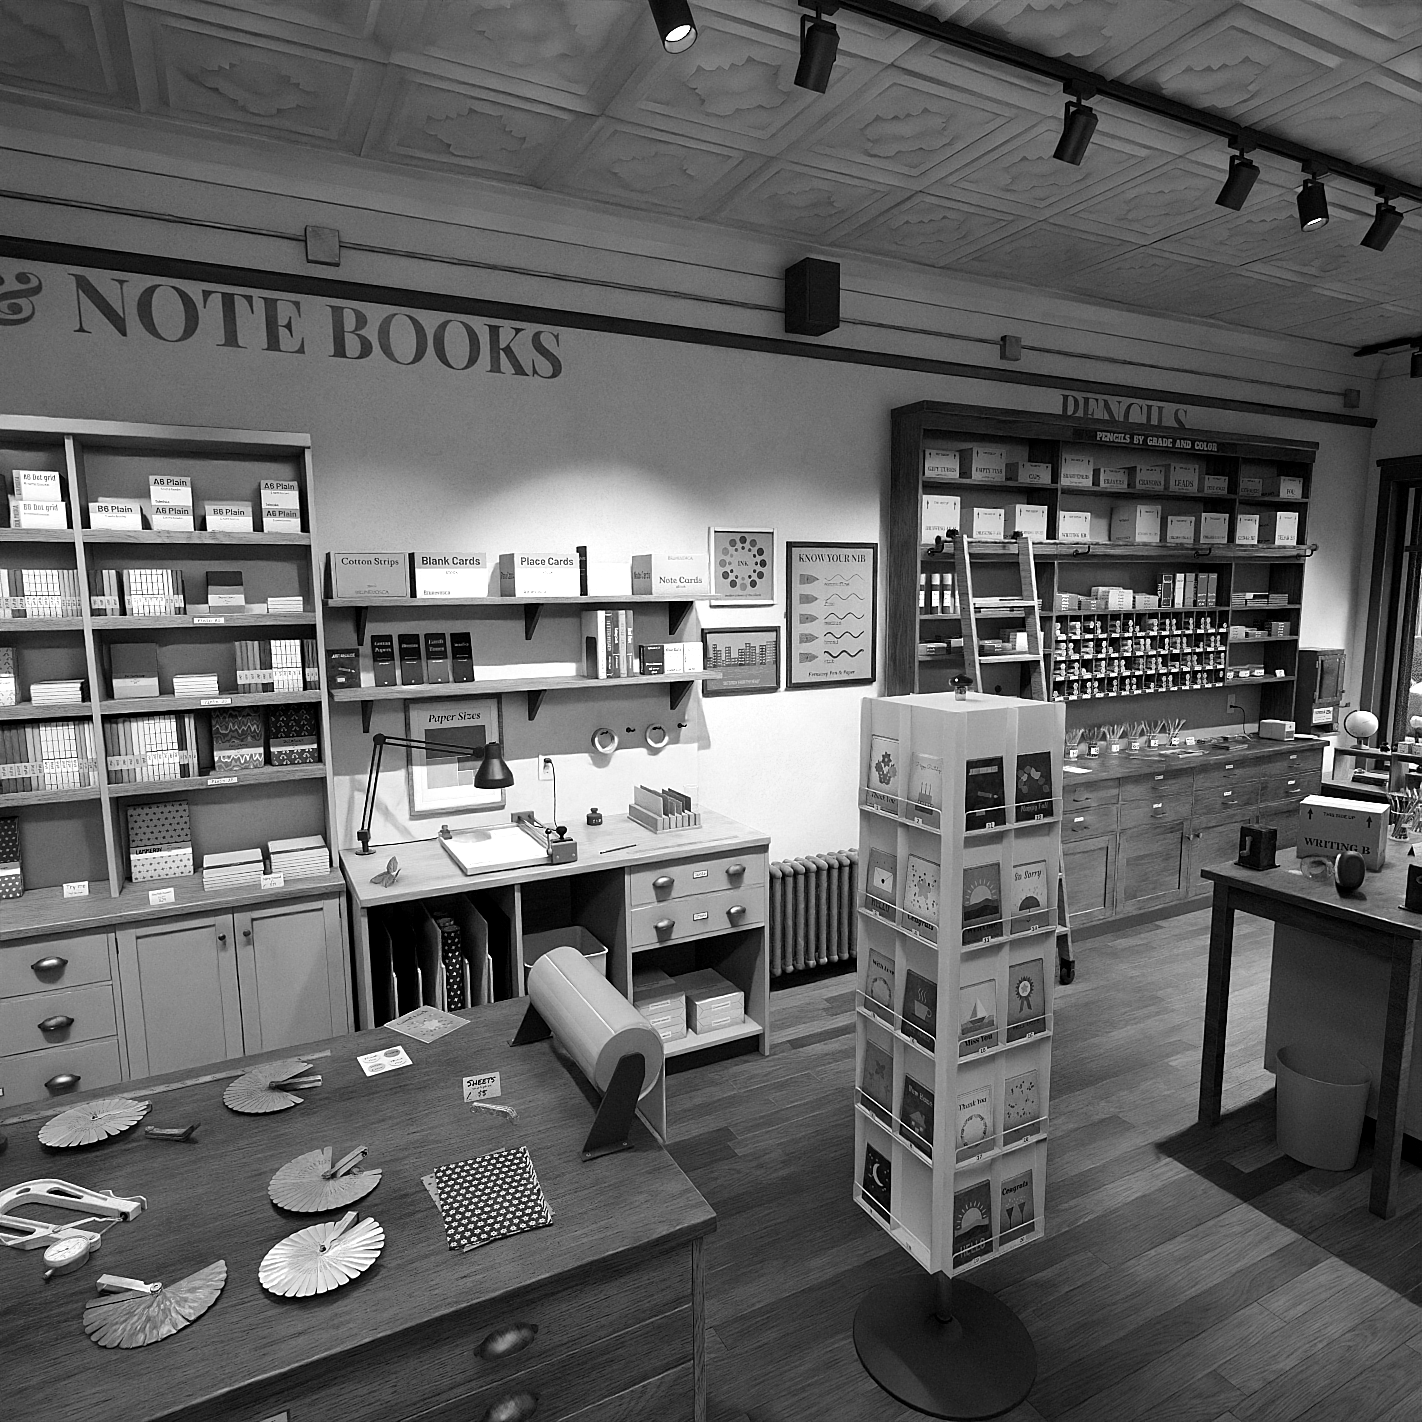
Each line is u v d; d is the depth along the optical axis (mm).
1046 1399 2104
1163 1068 3538
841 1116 3239
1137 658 5038
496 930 3338
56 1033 2721
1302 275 4432
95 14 2340
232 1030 2942
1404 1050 2609
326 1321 1176
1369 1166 2931
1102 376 4958
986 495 4640
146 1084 1750
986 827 1893
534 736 3699
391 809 3475
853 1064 3591
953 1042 1943
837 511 4279
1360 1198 2779
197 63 2562
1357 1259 2529
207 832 3203
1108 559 4807
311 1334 1156
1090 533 5010
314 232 3127
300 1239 1316
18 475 2697
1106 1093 3368
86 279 2889
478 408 3483
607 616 3547
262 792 3269
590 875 3615
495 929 3350
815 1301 2400
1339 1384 2135
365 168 3136
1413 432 5943
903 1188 2132
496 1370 1252
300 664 3093
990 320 4562
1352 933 2711
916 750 1979
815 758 4385
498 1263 1274
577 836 3559
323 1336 1152
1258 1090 3377
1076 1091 3384
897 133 2985
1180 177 3360
